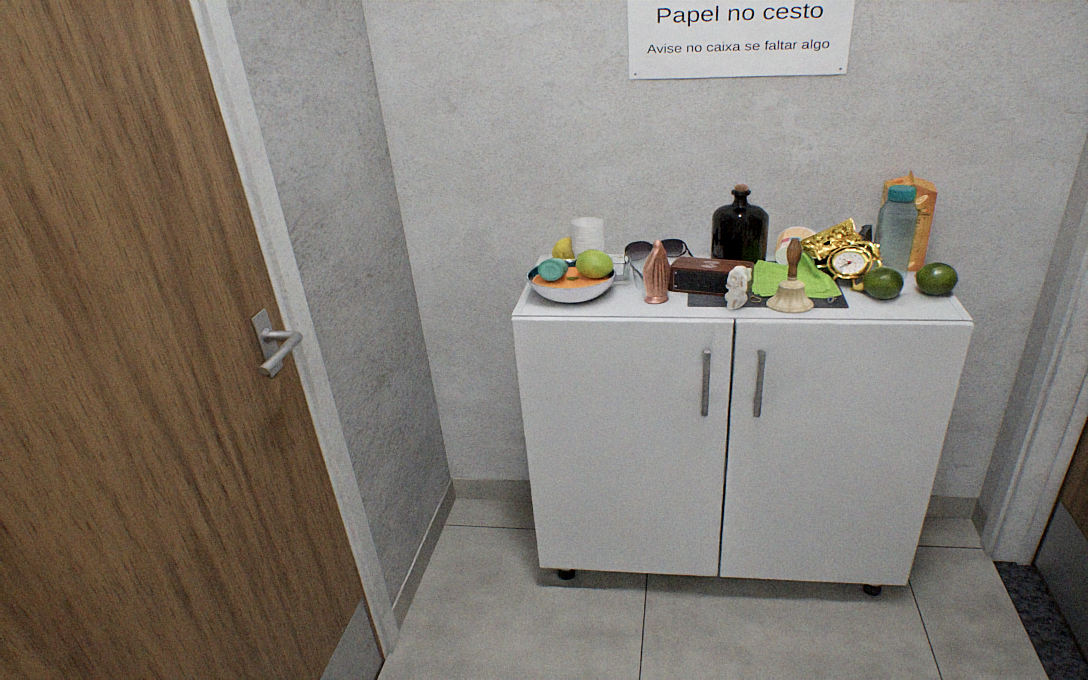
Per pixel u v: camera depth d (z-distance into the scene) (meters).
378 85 1.707
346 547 1.597
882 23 1.518
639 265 1.788
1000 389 1.936
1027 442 1.824
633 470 1.736
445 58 1.658
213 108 1.113
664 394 1.613
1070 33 1.486
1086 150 1.583
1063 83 1.537
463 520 2.269
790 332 1.499
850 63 1.566
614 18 1.574
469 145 1.758
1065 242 1.669
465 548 2.160
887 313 1.500
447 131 1.746
